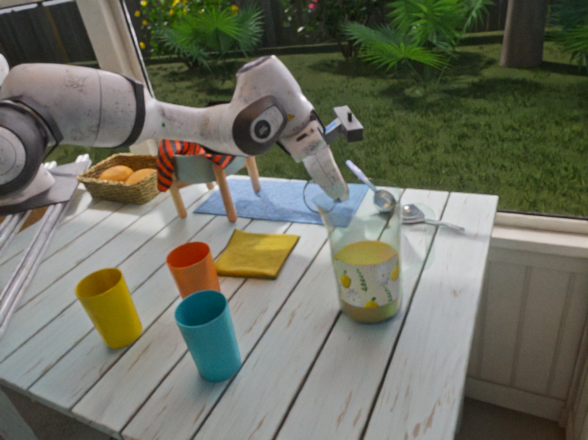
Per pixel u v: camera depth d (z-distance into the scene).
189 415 0.593
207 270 0.712
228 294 0.798
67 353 0.737
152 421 0.594
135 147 1.426
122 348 0.721
